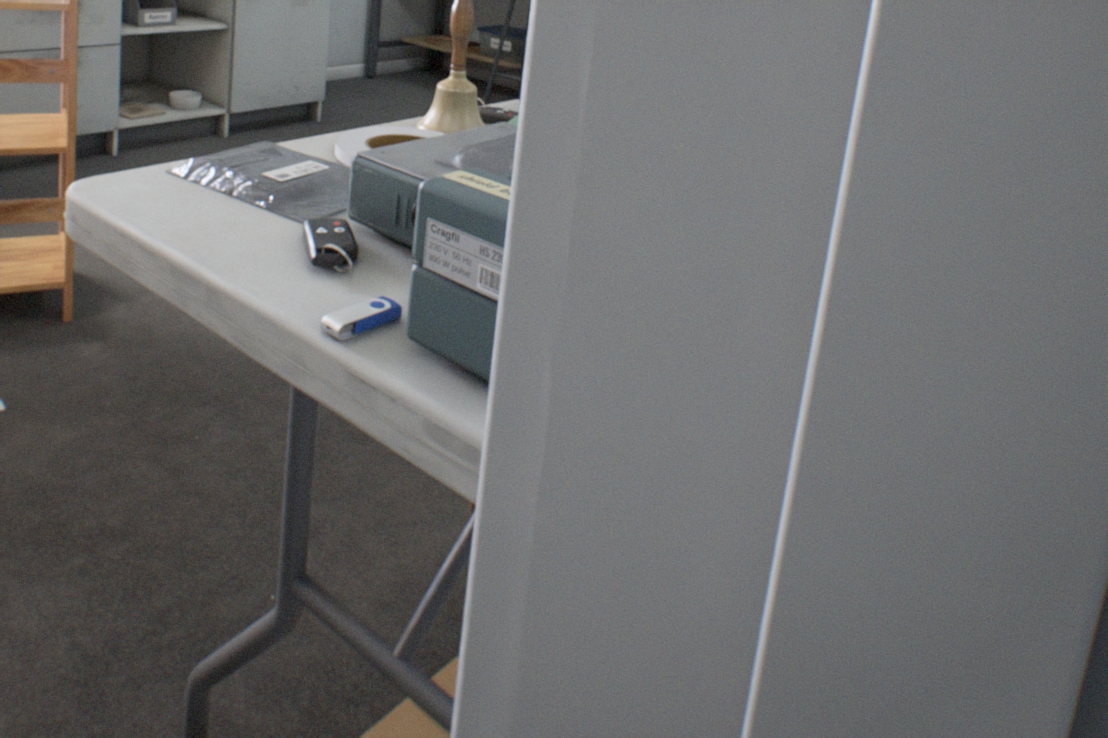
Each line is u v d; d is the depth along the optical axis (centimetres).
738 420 12.5
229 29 344.4
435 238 51.2
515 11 488.0
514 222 15.5
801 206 11.7
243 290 59.6
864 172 10.0
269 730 110.5
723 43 12.3
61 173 217.5
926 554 9.9
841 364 10.4
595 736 14.6
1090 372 8.8
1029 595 9.3
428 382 50.5
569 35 14.5
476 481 46.5
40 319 202.1
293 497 78.4
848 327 10.3
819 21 11.4
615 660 14.2
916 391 9.9
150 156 320.8
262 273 62.2
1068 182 8.8
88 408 171.3
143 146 331.3
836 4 11.3
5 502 144.6
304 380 55.2
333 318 54.6
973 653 9.7
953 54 9.4
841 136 11.3
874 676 10.4
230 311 59.9
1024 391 9.2
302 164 81.7
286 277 62.0
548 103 14.9
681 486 13.2
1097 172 8.6
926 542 9.9
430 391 49.6
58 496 147.1
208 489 152.2
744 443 12.5
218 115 353.4
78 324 201.5
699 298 12.8
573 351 14.3
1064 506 9.0
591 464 14.2
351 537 144.2
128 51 375.4
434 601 74.6
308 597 78.5
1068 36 8.7
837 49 11.3
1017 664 9.4
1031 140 9.0
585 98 14.4
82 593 128.3
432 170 68.1
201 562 136.1
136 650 119.9
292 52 367.0
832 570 10.6
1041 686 9.3
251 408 176.2
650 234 13.2
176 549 138.2
